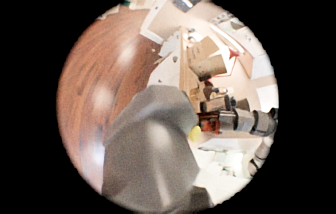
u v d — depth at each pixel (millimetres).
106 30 456
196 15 469
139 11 925
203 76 373
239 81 422
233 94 475
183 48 387
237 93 438
